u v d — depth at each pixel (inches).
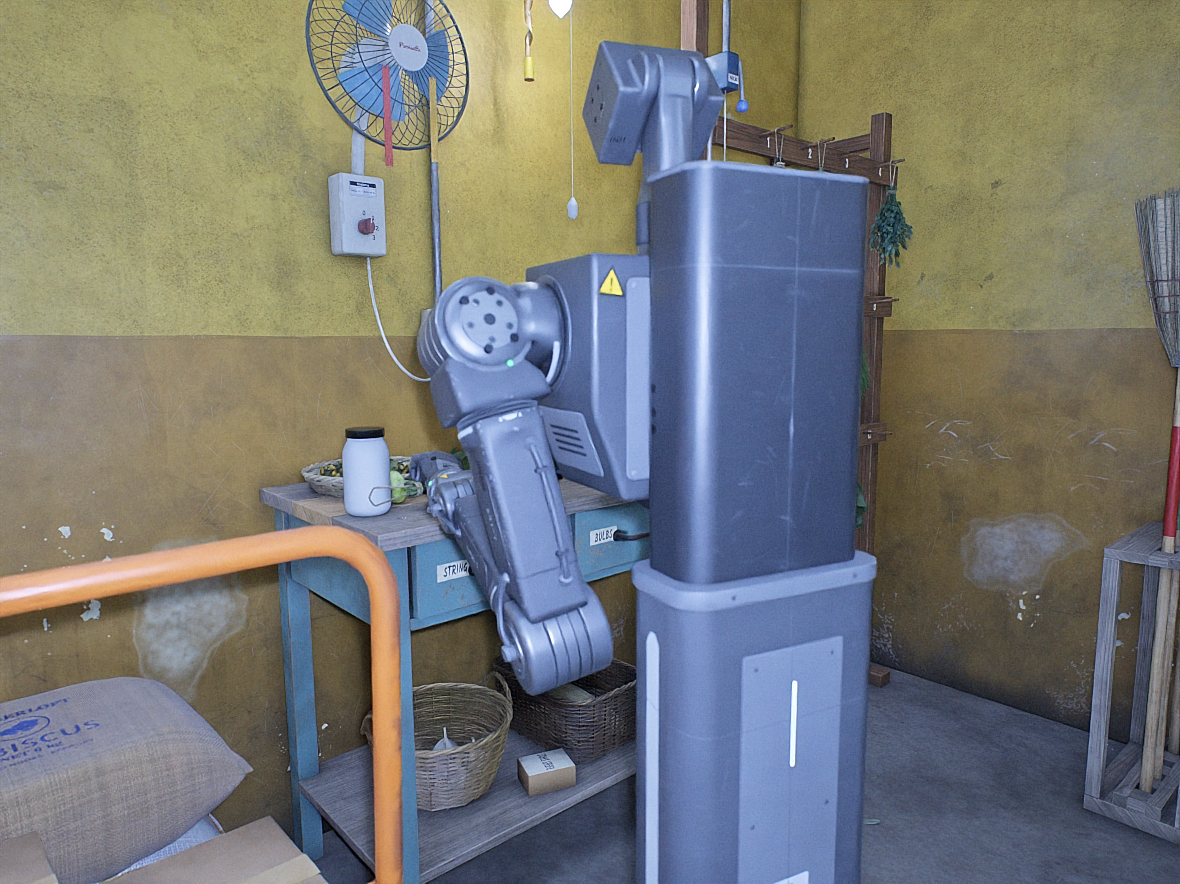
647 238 31.81
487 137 73.03
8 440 51.15
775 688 26.82
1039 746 81.97
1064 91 81.06
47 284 51.75
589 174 81.61
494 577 33.56
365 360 67.08
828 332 26.89
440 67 59.93
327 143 63.17
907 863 63.96
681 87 31.03
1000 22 84.99
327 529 26.61
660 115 30.95
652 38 85.72
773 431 26.34
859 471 95.61
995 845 66.12
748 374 25.61
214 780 44.17
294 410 63.43
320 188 63.13
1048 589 86.64
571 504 56.32
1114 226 78.87
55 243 51.83
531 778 60.66
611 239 84.50
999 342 88.10
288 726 63.86
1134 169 77.18
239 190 59.09
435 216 69.38
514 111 74.74
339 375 65.67
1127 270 78.39
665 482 26.62
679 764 26.31
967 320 90.50
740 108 66.75
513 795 61.10
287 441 63.29
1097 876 62.23
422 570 49.18
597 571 60.44
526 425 28.76
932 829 68.34
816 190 25.96
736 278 24.97
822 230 26.27
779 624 26.68
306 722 63.28
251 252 60.08
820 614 27.46
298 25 60.81
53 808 38.79
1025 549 88.05
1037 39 82.48
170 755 42.79
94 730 43.63
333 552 26.69
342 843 67.13
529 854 65.49
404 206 68.13
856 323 27.42
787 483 26.87
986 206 87.80
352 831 56.79
